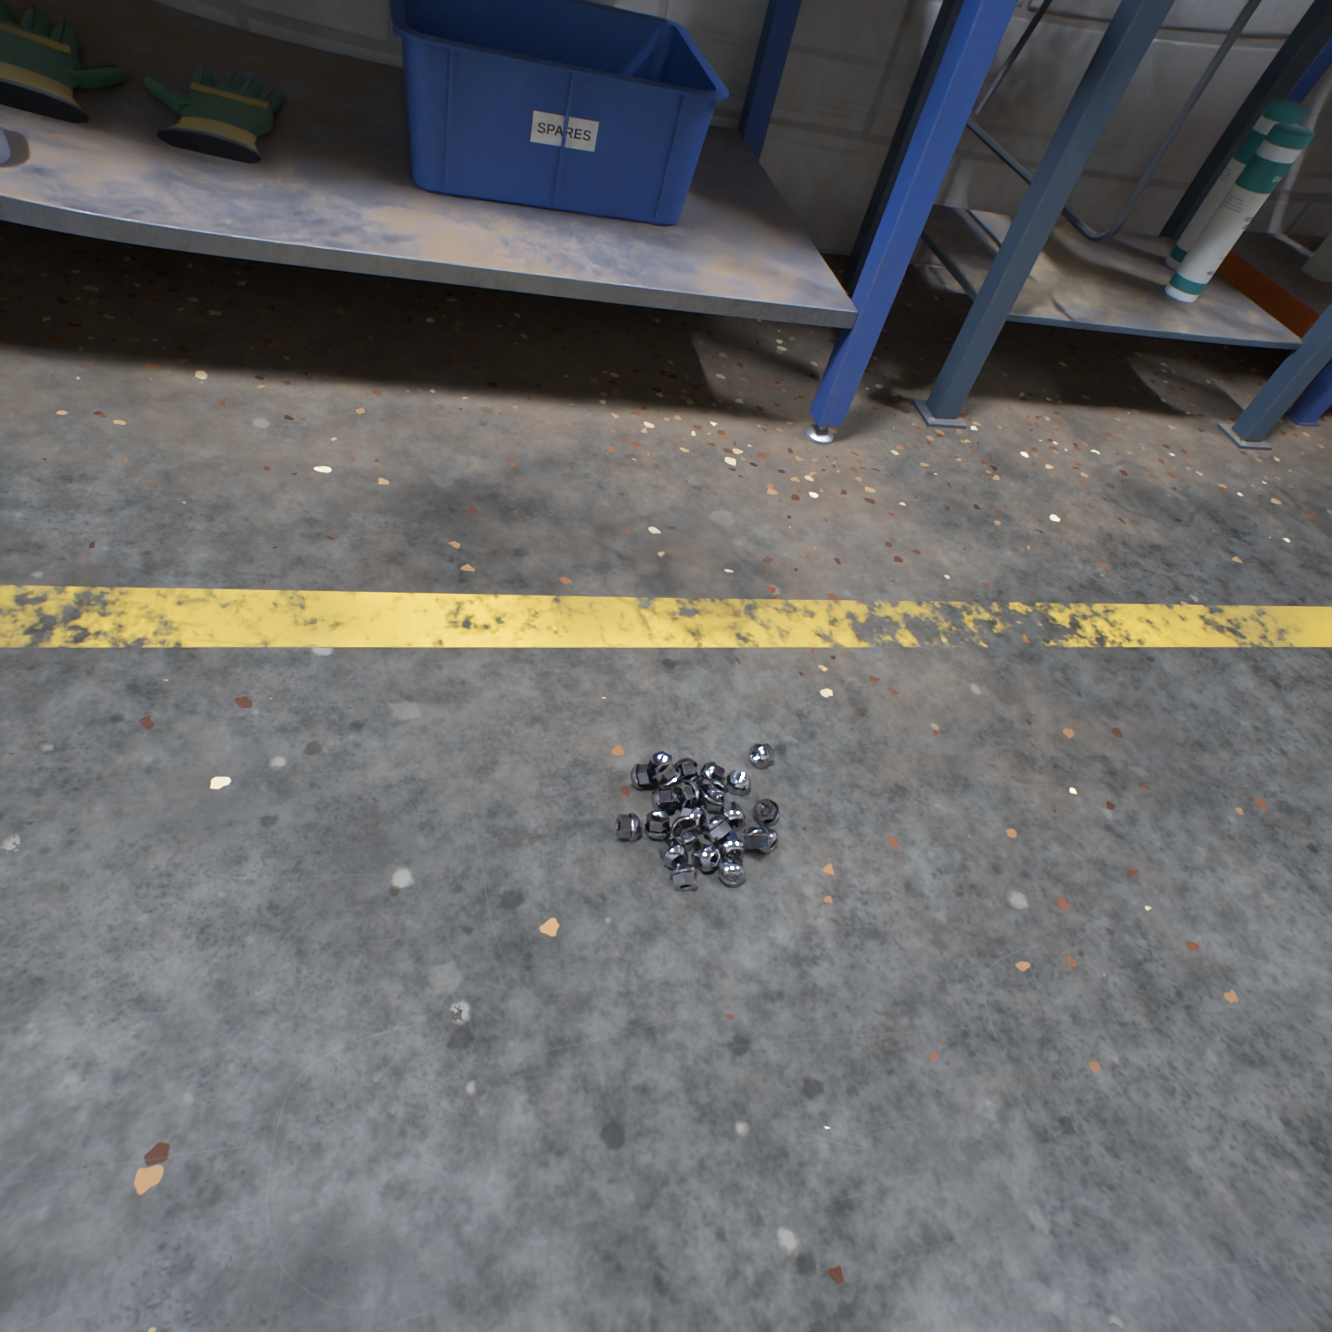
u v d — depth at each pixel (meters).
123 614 0.901
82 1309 0.566
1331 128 1.947
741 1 1.543
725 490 1.260
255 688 0.876
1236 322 1.602
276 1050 0.671
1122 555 1.361
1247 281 1.909
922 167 1.117
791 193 1.788
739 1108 0.713
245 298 1.316
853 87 1.673
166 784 0.791
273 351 1.245
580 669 0.980
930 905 0.875
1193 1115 0.793
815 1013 0.778
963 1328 0.650
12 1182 0.597
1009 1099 0.765
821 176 1.776
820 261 1.333
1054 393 1.677
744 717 0.985
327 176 1.170
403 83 1.437
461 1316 0.593
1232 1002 0.877
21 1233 0.583
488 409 1.265
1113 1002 0.849
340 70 1.411
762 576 1.153
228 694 0.865
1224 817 1.040
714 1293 0.630
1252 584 1.383
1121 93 1.191
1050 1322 0.665
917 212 1.156
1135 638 1.229
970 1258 0.679
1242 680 1.218
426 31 1.293
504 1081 0.689
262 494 1.055
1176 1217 0.734
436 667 0.940
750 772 0.936
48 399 1.084
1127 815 1.010
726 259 1.268
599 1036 0.726
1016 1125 0.752
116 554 0.950
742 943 0.806
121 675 0.854
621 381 1.390
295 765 0.829
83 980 0.676
